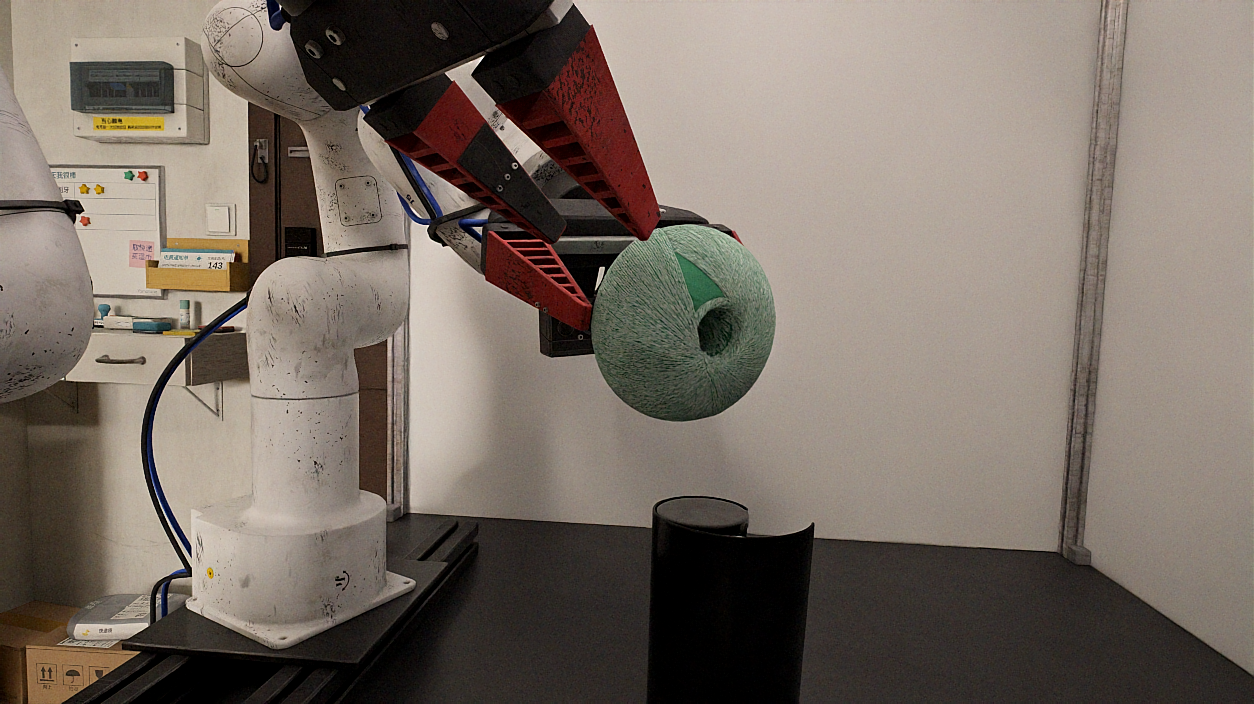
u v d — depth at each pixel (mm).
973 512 858
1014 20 811
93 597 1959
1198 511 644
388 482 906
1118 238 783
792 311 860
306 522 524
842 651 597
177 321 1867
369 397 1824
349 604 532
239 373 1802
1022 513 852
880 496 867
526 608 659
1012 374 841
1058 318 831
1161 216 711
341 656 479
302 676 474
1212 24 649
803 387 866
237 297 1843
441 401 912
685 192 862
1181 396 672
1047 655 600
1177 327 681
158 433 1898
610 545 830
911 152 833
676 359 308
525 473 908
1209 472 632
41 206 298
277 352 513
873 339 854
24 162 302
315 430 525
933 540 865
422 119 272
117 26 1823
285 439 519
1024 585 748
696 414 333
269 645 488
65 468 1938
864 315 852
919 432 857
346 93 265
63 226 305
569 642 598
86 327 307
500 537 846
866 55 829
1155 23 732
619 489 898
